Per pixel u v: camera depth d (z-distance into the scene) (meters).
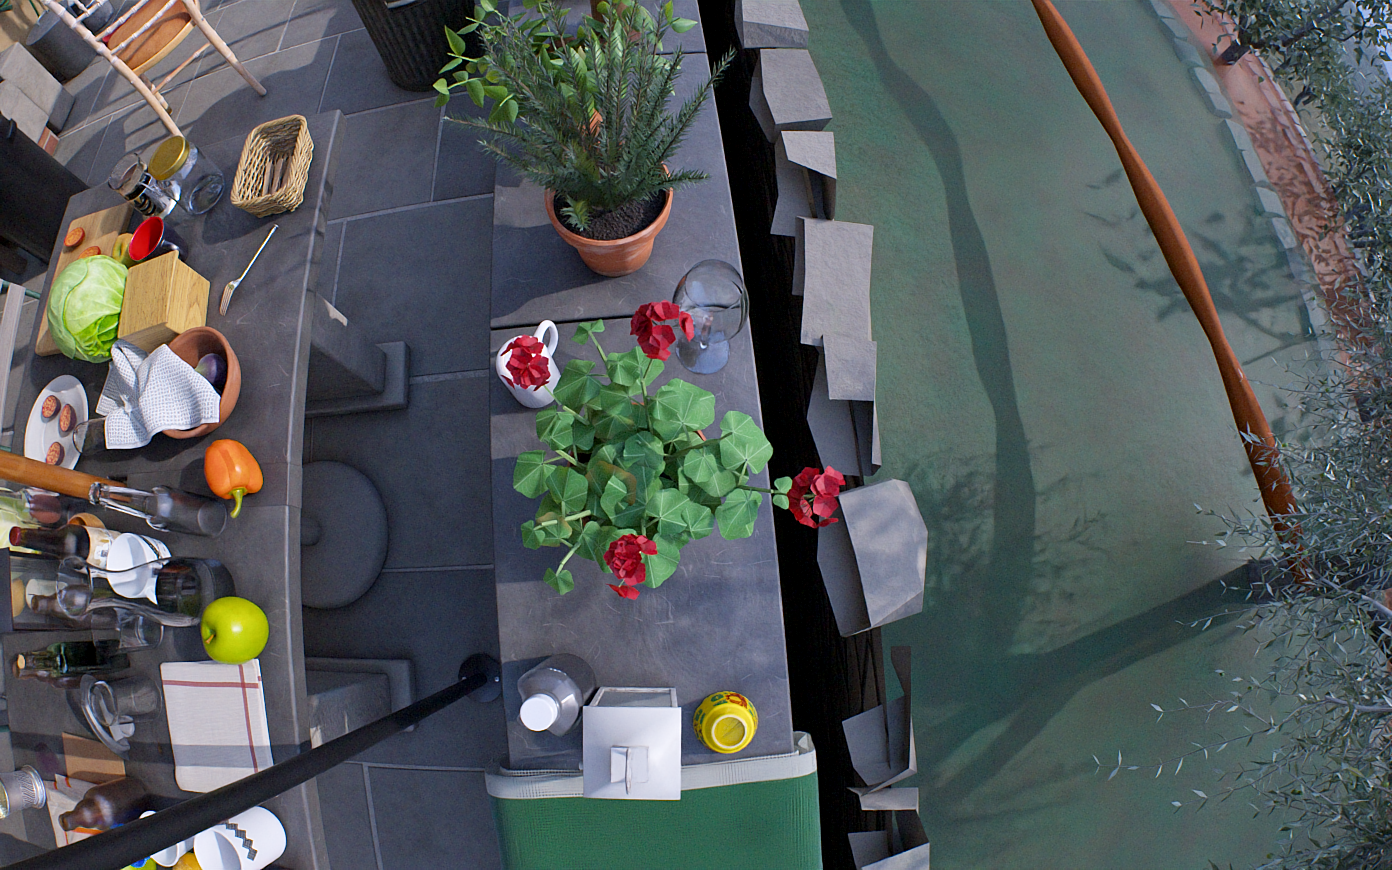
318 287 1.672
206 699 0.694
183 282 0.780
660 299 1.056
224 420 0.761
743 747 0.842
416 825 1.317
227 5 2.061
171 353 0.740
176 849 0.577
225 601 0.664
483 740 1.379
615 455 0.731
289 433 0.795
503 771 0.874
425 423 1.571
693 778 0.861
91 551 0.644
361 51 1.918
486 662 1.418
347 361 1.325
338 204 1.744
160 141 1.855
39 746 0.653
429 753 1.368
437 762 1.362
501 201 1.106
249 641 0.659
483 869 1.292
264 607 0.734
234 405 0.770
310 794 0.685
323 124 0.928
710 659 0.915
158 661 0.707
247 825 0.595
